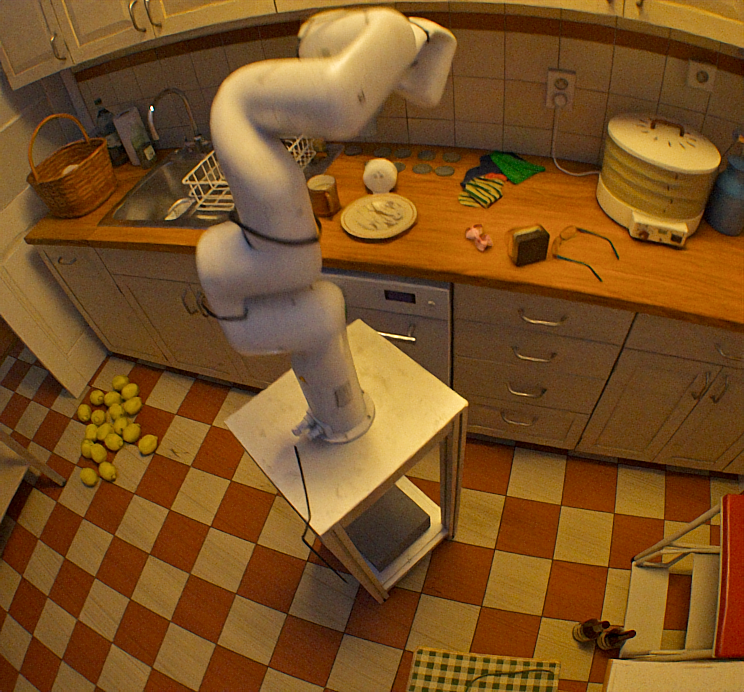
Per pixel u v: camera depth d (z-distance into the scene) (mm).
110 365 2187
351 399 767
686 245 1048
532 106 1235
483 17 1059
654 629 1161
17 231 1546
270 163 461
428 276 1090
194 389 2035
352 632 1351
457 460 1030
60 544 1583
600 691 1116
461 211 1195
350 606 1408
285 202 483
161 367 2139
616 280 992
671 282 973
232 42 1292
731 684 537
